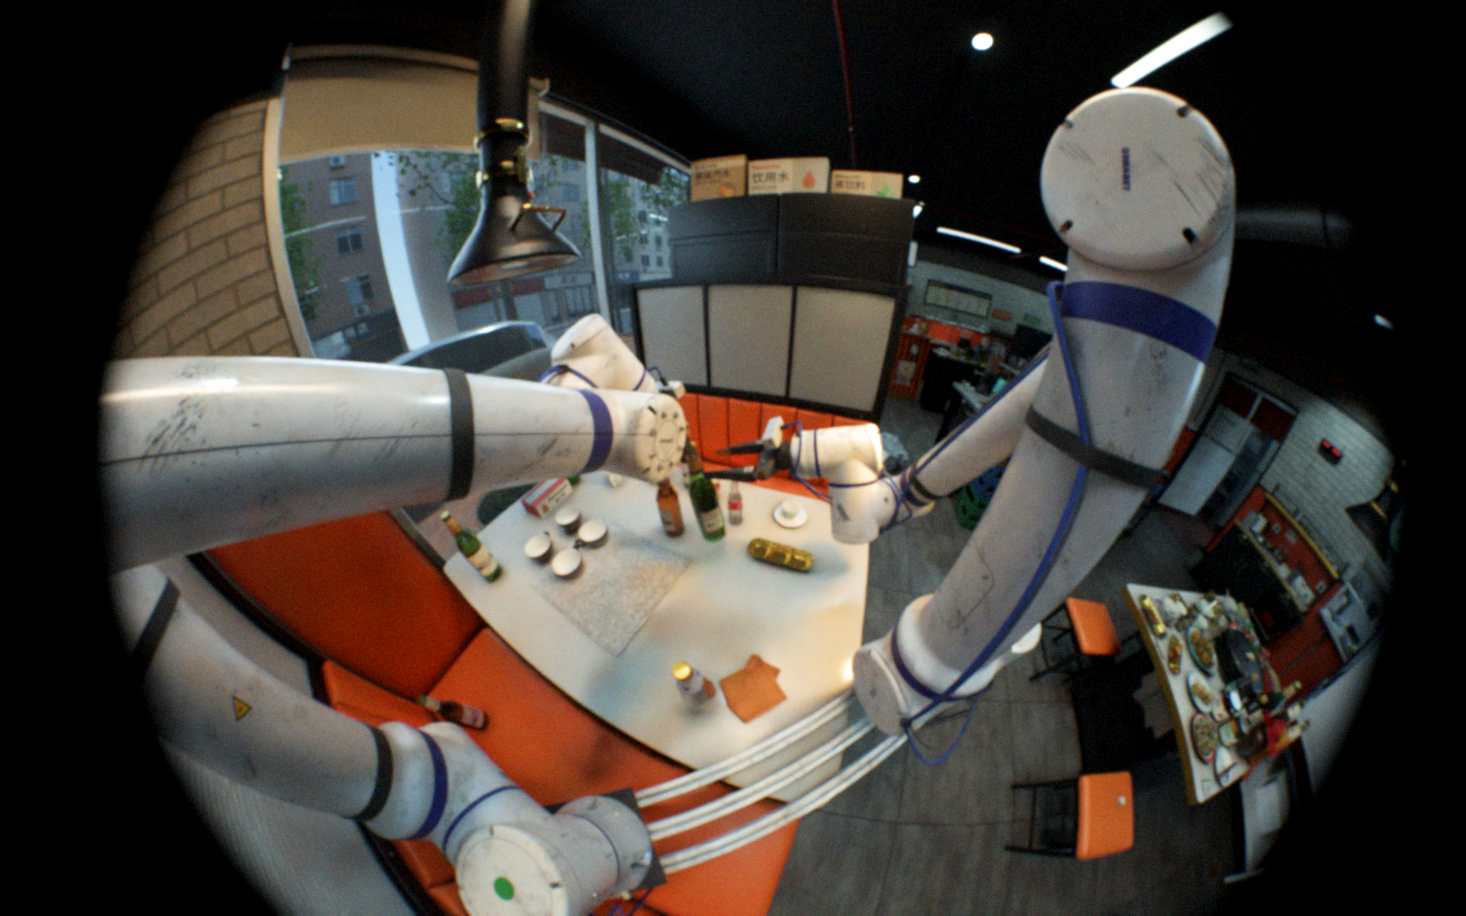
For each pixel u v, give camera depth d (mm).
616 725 440
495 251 305
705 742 434
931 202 2431
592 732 589
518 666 707
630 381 404
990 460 332
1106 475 104
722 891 262
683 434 330
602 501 1033
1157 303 52
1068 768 475
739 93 989
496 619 588
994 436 307
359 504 66
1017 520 170
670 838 373
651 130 1059
